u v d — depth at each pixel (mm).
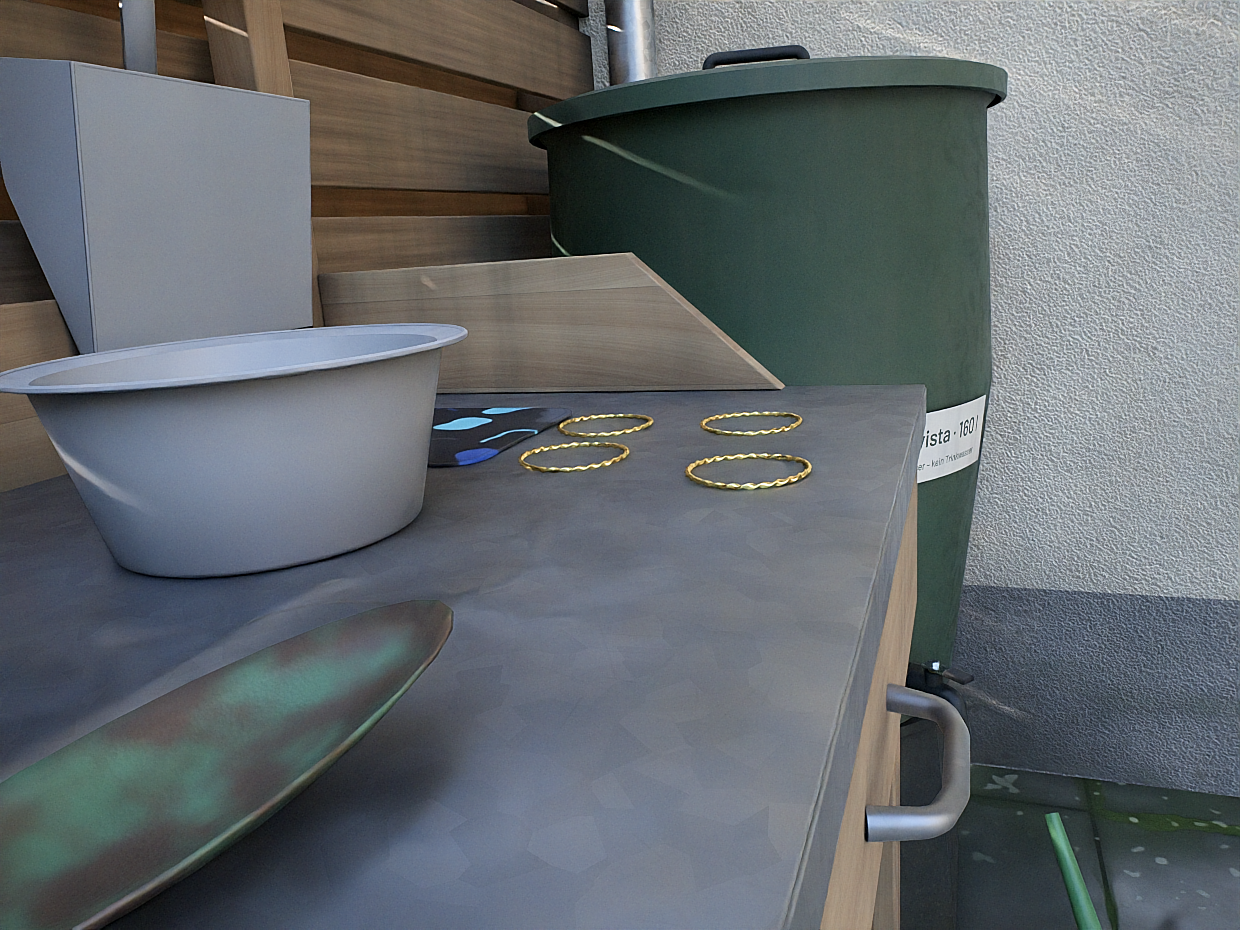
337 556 393
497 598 332
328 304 830
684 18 1547
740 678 260
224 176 666
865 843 333
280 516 368
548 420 642
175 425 343
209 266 668
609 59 1522
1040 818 1530
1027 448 1527
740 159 942
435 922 174
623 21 1481
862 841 323
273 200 717
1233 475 1432
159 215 619
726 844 190
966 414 1062
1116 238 1408
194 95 629
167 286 636
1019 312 1480
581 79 1572
